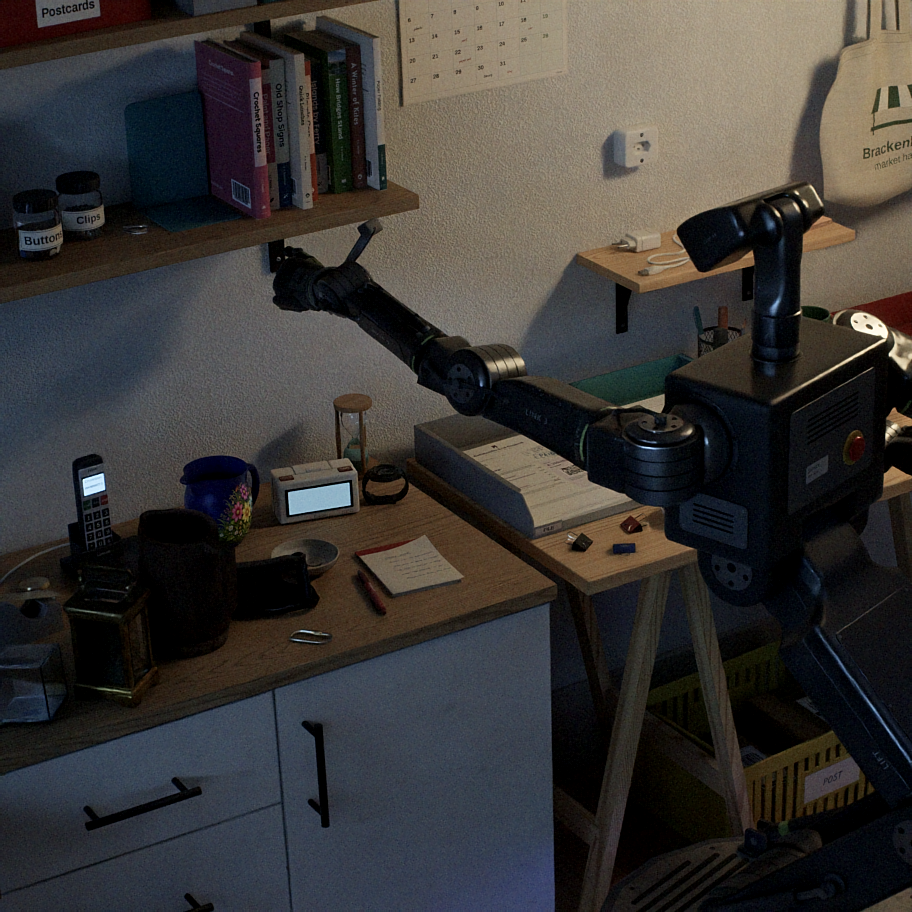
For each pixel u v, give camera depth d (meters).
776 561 3.059
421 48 3.662
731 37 3.969
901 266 4.352
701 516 3.087
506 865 3.577
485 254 3.863
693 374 3.047
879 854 3.078
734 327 4.088
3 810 3.079
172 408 3.660
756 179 4.103
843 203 4.115
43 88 3.367
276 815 3.316
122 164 3.473
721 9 3.938
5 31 3.085
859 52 4.033
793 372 3.042
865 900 3.121
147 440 3.657
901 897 3.520
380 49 3.414
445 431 3.880
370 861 3.435
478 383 3.153
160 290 3.579
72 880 3.174
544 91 3.813
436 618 3.348
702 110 3.990
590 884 3.797
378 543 3.566
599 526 3.637
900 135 4.130
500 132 3.797
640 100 3.917
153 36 3.169
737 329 4.083
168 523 3.286
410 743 3.396
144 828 3.207
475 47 3.712
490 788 3.506
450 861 3.515
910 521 4.421
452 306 3.865
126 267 3.269
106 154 3.454
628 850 4.103
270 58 3.375
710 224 2.997
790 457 3.016
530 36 3.757
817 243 3.982
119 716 3.130
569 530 3.628
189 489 3.529
